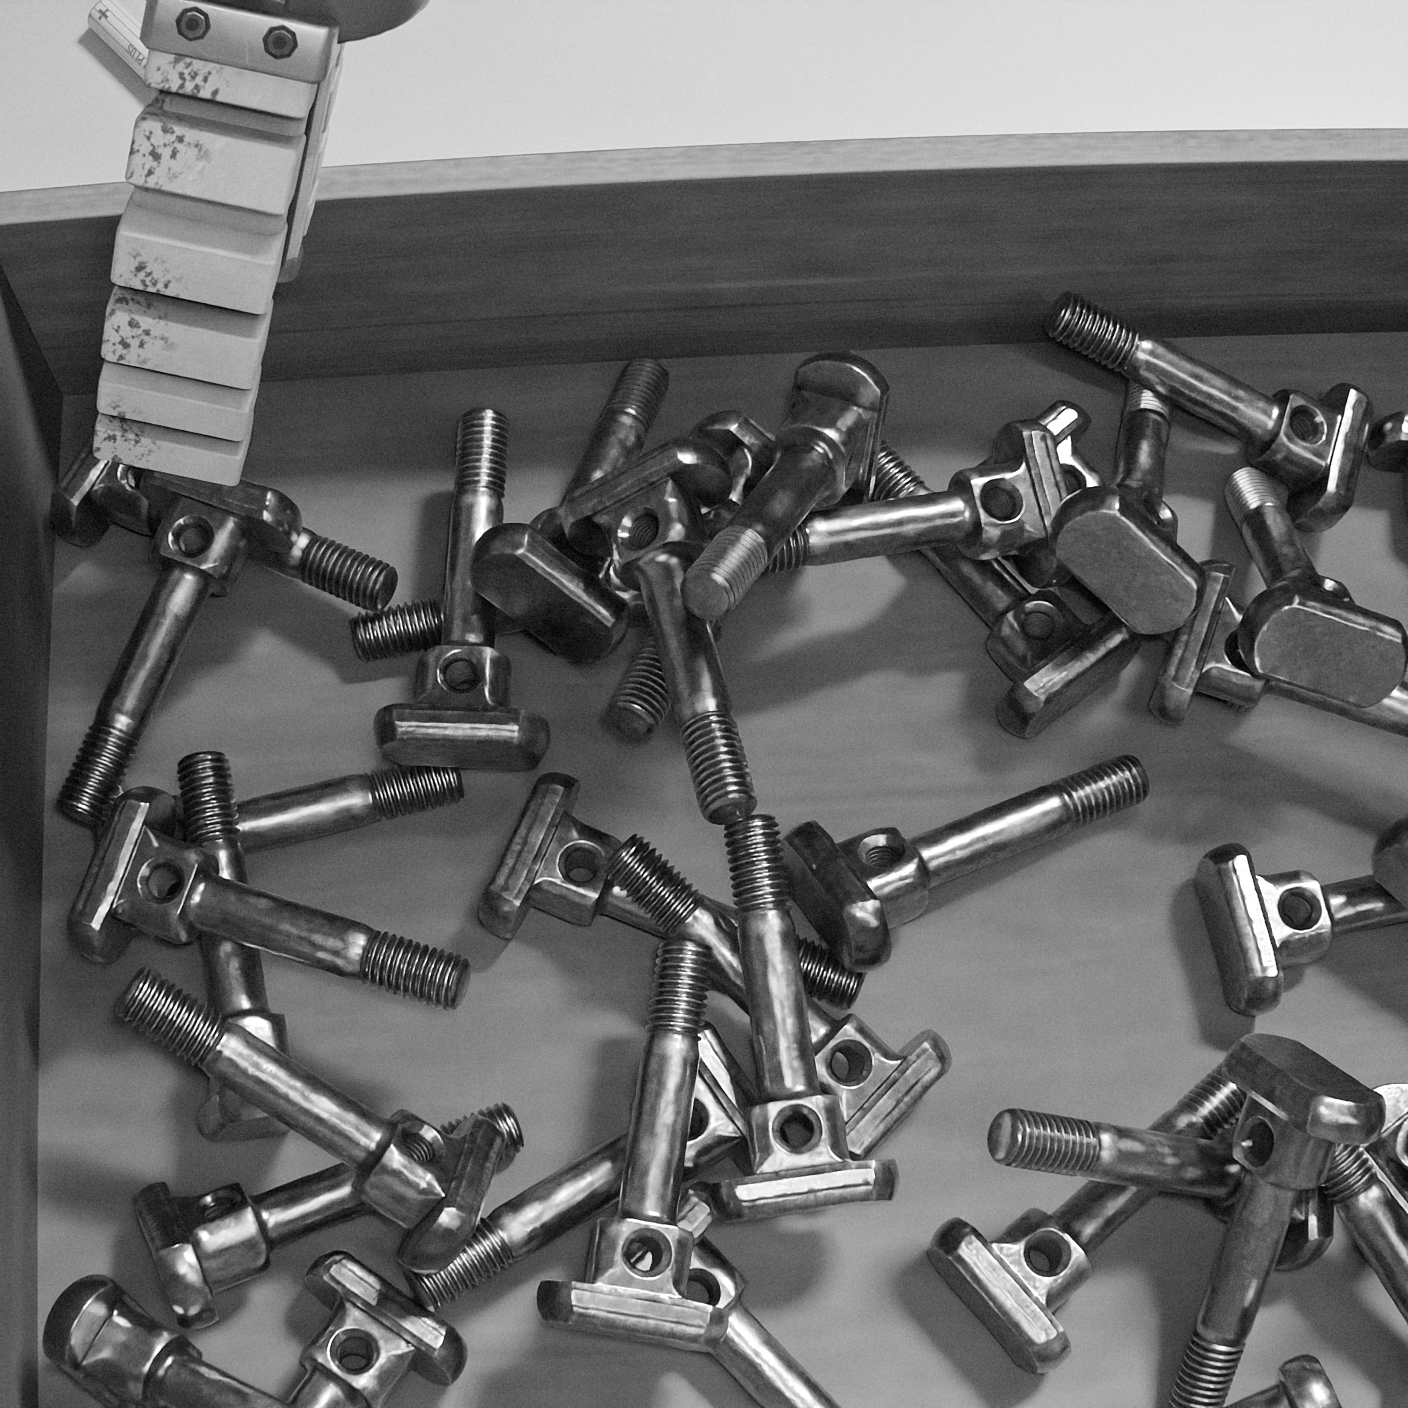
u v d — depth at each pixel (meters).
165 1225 0.402
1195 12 0.612
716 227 0.443
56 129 0.596
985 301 0.475
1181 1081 0.436
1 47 0.606
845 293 0.469
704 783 0.401
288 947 0.407
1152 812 0.455
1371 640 0.416
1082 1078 0.437
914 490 0.468
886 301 0.473
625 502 0.426
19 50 0.605
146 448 0.357
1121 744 0.460
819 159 0.429
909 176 0.430
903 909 0.432
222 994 0.418
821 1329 0.420
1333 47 0.609
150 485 0.442
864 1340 0.419
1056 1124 0.395
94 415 0.484
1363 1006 0.442
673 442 0.424
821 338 0.485
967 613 0.470
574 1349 0.418
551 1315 0.388
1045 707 0.447
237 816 0.434
